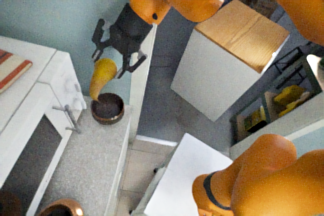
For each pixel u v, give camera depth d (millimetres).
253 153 455
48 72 438
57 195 539
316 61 1173
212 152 820
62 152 602
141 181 1460
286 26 3429
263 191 364
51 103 450
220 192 542
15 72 400
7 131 352
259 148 455
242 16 1624
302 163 336
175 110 1893
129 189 1412
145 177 1482
